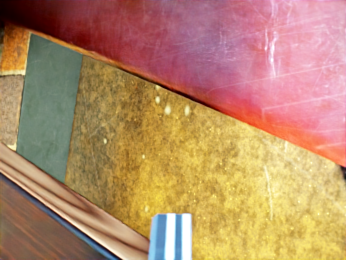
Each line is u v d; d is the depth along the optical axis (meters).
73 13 0.881
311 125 0.637
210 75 0.723
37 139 1.600
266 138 1.254
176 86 0.765
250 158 1.284
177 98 1.407
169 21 0.760
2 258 0.458
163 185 1.453
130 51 0.809
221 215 1.344
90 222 0.406
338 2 0.610
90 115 1.610
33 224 0.427
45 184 0.447
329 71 0.621
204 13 0.724
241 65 0.693
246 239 1.303
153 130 1.463
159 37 0.773
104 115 1.573
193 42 0.737
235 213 1.318
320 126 0.630
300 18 0.641
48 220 0.414
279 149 1.235
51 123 1.614
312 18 0.631
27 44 1.503
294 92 0.649
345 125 0.611
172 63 0.761
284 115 0.659
